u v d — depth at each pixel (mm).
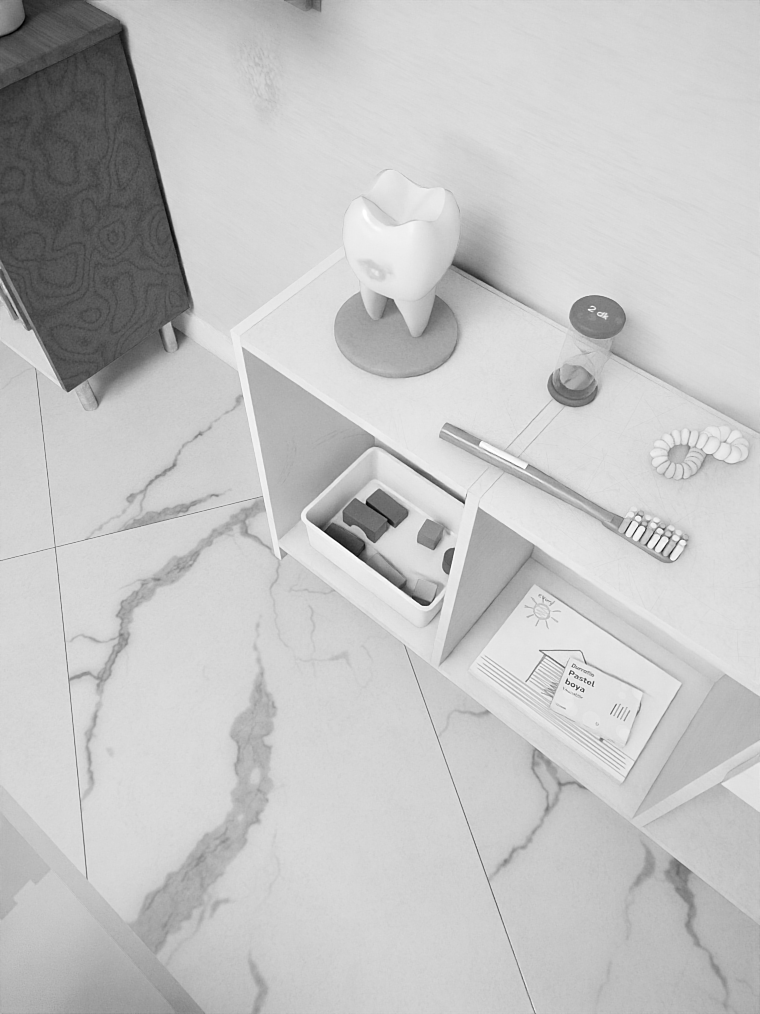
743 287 832
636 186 837
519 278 1033
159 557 1513
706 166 774
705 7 687
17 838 1228
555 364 979
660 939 1180
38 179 1268
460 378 962
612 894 1210
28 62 1145
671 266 872
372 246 832
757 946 1179
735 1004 1139
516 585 1411
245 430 1691
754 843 1184
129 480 1611
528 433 917
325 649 1417
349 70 994
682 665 1335
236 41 1096
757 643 777
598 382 964
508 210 971
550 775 1304
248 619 1446
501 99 876
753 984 1153
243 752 1312
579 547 833
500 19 816
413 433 913
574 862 1233
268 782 1287
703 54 711
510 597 1398
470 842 1244
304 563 1432
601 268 936
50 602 1456
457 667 1322
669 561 818
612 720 1243
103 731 1327
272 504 1344
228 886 1202
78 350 1538
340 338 974
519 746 1329
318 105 1070
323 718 1347
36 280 1371
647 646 1353
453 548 1403
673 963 1164
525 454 900
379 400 940
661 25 719
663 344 950
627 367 980
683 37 713
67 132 1262
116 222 1436
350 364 971
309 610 1459
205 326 1743
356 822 1256
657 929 1187
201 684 1375
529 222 961
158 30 1193
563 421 928
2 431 1672
